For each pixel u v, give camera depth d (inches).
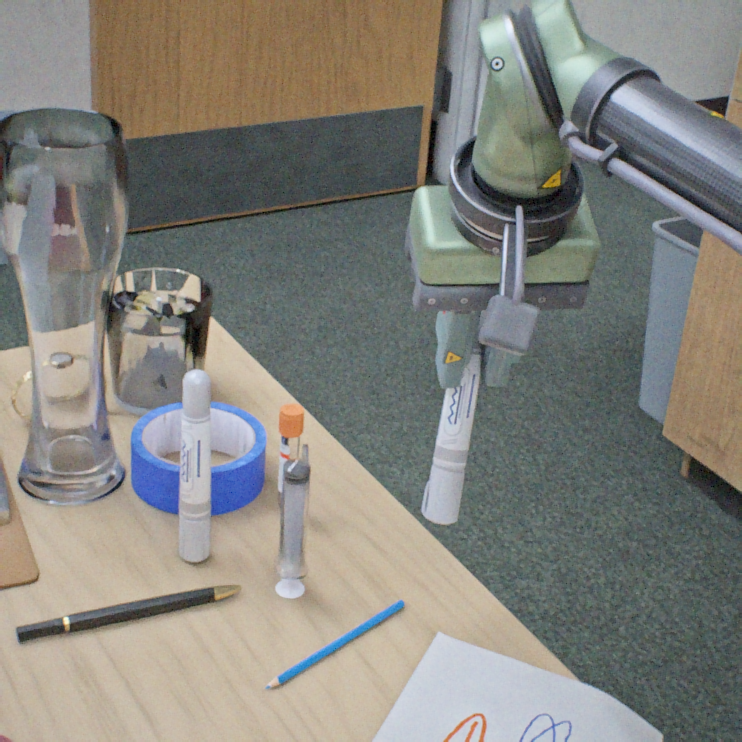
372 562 35.27
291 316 114.07
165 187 125.52
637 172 22.62
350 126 133.48
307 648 32.11
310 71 128.34
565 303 28.98
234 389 42.59
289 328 112.11
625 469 96.94
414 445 97.54
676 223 99.55
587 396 105.94
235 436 38.78
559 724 30.46
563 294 28.75
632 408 104.83
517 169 25.86
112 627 32.22
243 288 118.09
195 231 128.13
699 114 22.27
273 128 128.90
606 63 23.40
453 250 27.36
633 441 100.46
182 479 33.56
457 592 34.44
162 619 32.62
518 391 105.77
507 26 24.37
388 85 133.78
